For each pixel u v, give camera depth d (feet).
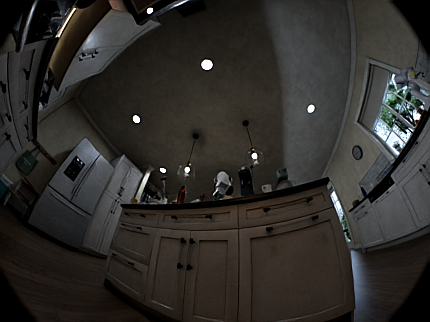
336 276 0.817
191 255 1.996
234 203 2.523
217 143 8.529
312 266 1.157
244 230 2.066
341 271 0.820
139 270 1.904
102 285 1.573
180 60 4.753
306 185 2.087
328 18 1.895
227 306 1.140
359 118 4.353
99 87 5.158
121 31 1.889
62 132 4.415
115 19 1.227
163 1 1.251
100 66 3.100
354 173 5.601
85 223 3.882
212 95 6.147
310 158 9.041
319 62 3.874
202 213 2.605
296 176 10.920
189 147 8.884
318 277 0.977
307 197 2.002
